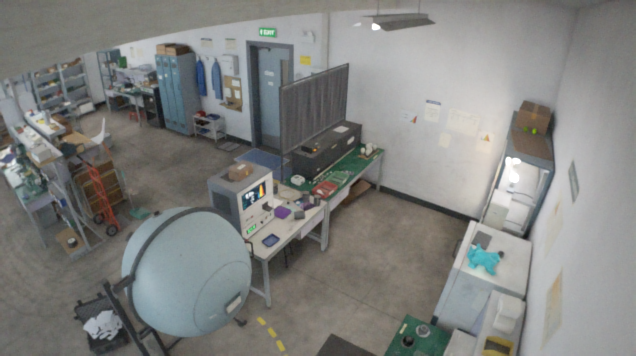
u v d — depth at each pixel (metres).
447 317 2.460
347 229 4.640
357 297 3.641
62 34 1.183
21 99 5.192
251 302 3.566
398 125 4.765
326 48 4.807
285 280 3.849
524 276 2.117
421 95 4.360
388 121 4.829
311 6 2.588
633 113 1.059
